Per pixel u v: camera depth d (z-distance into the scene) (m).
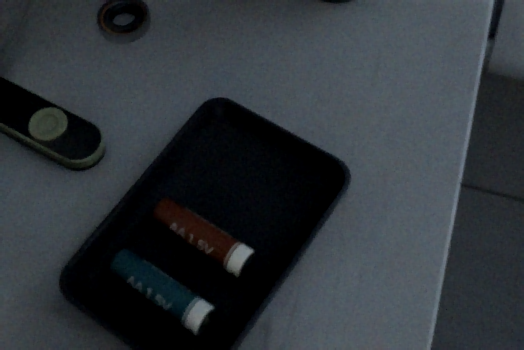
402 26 0.507
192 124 0.464
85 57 0.519
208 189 0.451
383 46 0.499
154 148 0.474
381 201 0.439
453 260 1.157
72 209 0.456
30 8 0.550
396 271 0.415
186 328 0.399
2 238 0.450
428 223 0.429
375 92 0.480
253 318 0.393
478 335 1.092
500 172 1.229
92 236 0.427
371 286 0.412
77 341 0.412
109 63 0.514
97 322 0.401
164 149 0.454
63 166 0.473
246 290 0.415
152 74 0.506
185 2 0.538
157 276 0.409
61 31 0.534
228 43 0.514
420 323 0.399
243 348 0.401
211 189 0.451
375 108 0.474
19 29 0.539
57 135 0.473
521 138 1.258
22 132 0.478
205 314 0.394
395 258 0.419
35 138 0.475
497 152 1.249
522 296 1.116
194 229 0.421
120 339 0.394
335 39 0.506
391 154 0.455
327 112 0.476
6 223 0.456
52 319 0.420
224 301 0.413
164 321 0.410
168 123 0.483
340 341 0.398
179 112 0.487
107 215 0.452
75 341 0.412
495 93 1.311
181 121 0.483
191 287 0.419
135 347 0.391
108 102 0.497
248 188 0.449
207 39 0.517
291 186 0.447
